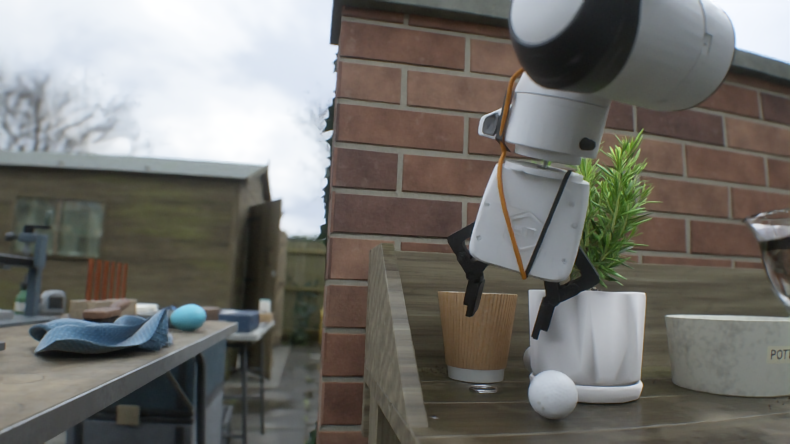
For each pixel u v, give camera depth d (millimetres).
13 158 4693
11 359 530
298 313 8206
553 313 492
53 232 6810
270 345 4655
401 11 796
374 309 604
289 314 8175
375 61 785
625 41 266
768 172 907
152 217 4478
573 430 372
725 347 500
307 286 8272
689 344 537
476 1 798
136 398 1388
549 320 467
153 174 4522
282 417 3396
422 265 692
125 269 1226
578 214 421
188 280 4473
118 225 4414
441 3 786
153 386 1401
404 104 785
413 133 779
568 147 399
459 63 807
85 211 7258
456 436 353
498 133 446
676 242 844
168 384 1410
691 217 859
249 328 2193
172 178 4550
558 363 484
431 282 692
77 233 6873
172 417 1405
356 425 715
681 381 552
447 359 595
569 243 427
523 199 435
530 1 286
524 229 441
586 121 394
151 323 692
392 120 775
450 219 773
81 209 7259
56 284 4253
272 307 4707
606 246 487
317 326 8212
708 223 861
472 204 782
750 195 888
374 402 611
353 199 749
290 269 8264
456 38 811
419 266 691
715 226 863
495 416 413
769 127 919
